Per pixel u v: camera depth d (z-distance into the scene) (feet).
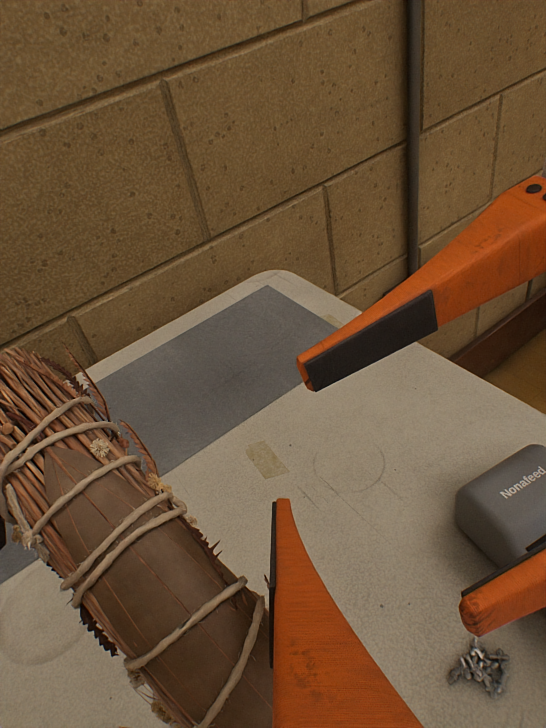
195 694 0.366
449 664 1.155
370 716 0.211
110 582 0.385
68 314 2.305
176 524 0.416
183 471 1.686
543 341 5.171
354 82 2.600
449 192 3.452
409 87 2.760
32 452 0.405
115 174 2.124
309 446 1.668
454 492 1.458
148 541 0.395
